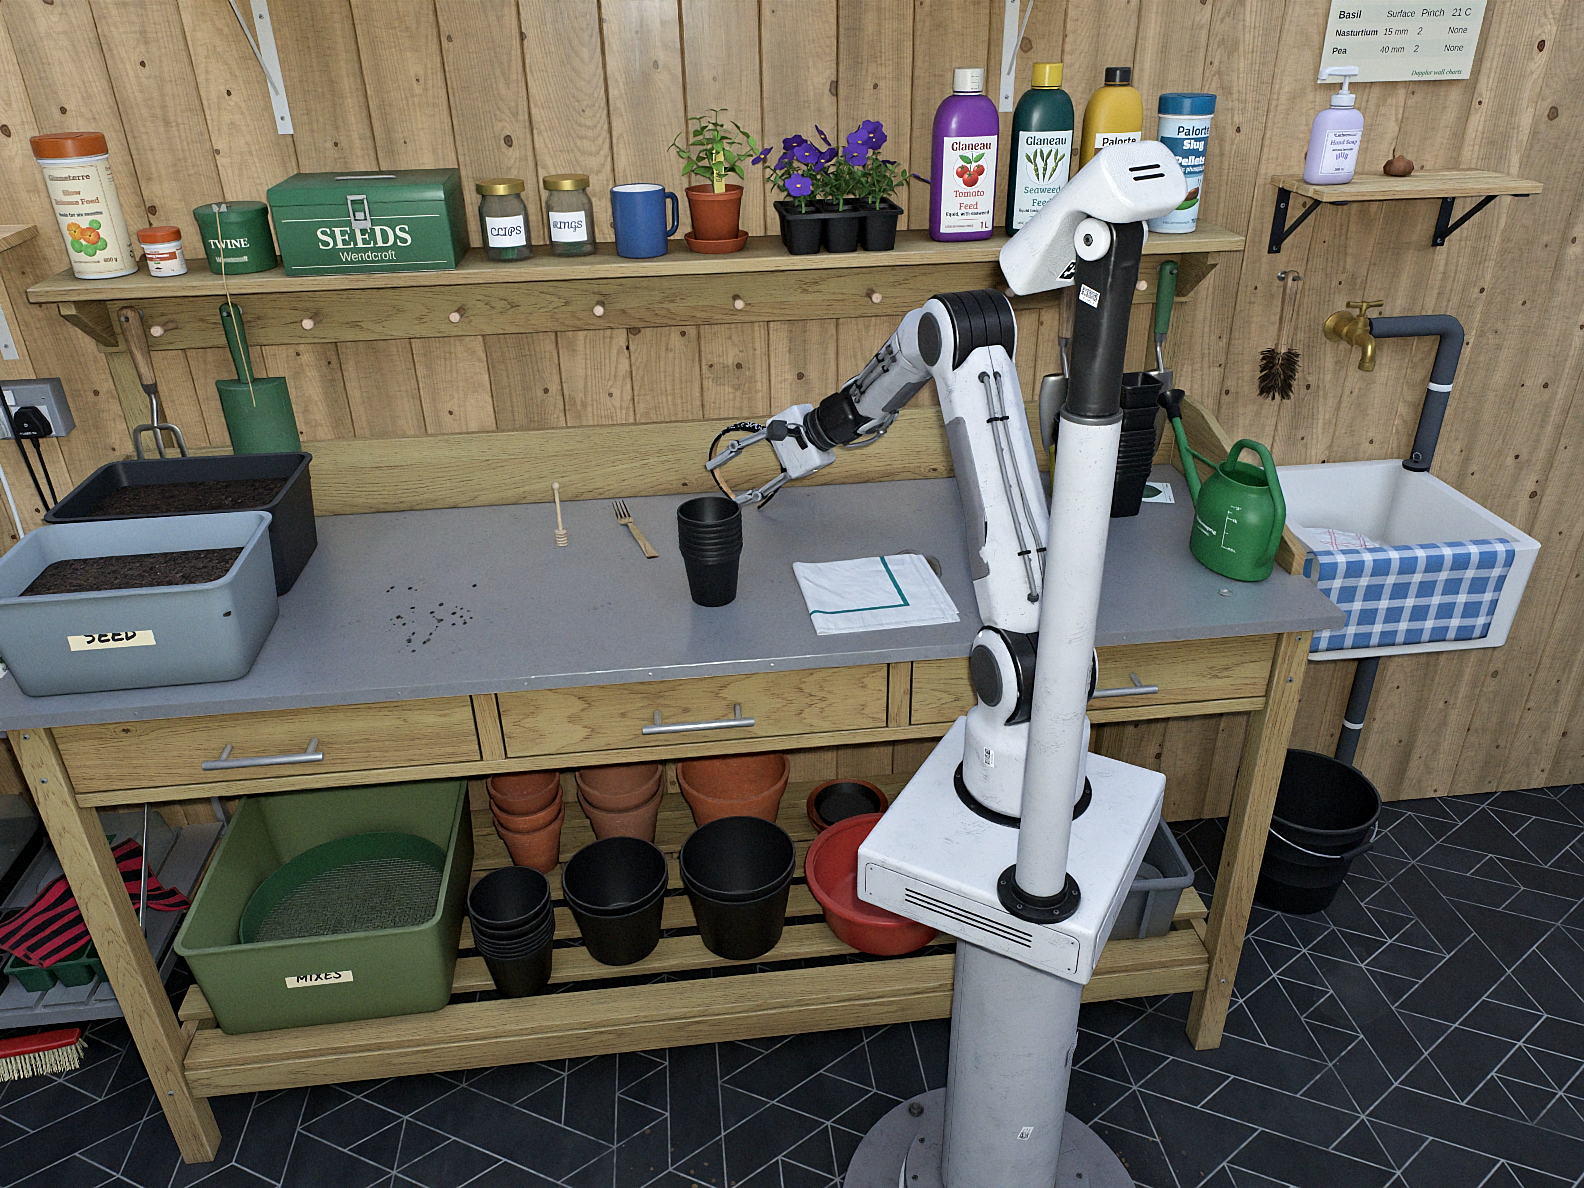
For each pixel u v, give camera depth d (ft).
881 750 8.128
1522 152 6.643
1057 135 5.885
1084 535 3.309
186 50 5.629
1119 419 3.172
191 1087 6.143
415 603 5.650
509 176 6.067
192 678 4.996
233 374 6.380
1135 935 6.704
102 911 5.491
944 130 5.834
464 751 5.347
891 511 6.522
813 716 5.484
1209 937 6.610
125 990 5.734
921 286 6.371
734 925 6.307
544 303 6.175
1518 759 8.881
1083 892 4.069
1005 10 5.959
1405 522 7.356
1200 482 6.179
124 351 6.039
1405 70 6.318
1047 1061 4.954
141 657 4.906
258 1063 6.137
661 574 5.880
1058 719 3.615
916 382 4.892
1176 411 6.325
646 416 6.772
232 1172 6.319
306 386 6.459
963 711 5.574
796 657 5.152
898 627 5.359
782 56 5.949
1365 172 6.534
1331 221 6.701
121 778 5.200
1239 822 6.142
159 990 5.890
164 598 4.770
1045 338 6.833
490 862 7.419
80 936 6.496
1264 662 5.648
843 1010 6.449
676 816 7.852
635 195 5.714
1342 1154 6.304
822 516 6.477
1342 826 8.048
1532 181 6.173
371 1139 6.485
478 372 6.534
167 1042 5.939
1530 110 6.534
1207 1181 6.177
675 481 6.744
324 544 6.262
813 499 6.689
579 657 5.174
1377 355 7.138
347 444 6.411
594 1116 6.593
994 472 4.211
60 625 4.772
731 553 5.425
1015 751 4.278
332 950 5.988
